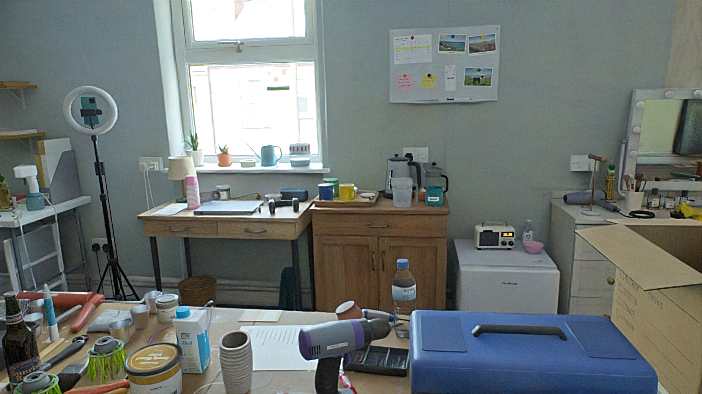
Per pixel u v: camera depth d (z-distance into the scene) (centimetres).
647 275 81.9
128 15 276.3
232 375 96.6
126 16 276.6
